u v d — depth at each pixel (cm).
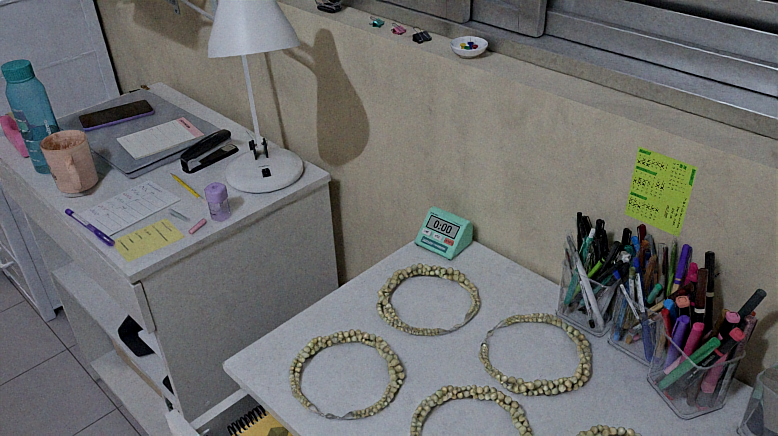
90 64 188.4
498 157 101.7
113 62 195.0
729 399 84.5
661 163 82.5
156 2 159.6
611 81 89.6
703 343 80.2
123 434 175.0
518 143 97.6
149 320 114.1
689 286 79.7
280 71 134.3
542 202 99.2
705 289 76.9
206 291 121.1
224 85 153.3
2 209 186.6
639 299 86.0
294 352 93.1
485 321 96.9
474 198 109.5
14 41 172.4
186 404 128.8
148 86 167.4
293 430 83.0
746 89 82.8
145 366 140.2
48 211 129.8
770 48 79.3
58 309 214.8
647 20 88.6
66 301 173.0
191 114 149.4
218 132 136.3
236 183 126.3
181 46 160.2
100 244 114.7
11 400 185.3
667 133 80.2
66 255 168.0
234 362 92.0
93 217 120.8
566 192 95.2
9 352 200.1
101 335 184.8
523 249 106.4
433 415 83.8
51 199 126.7
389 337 94.9
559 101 89.3
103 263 116.2
